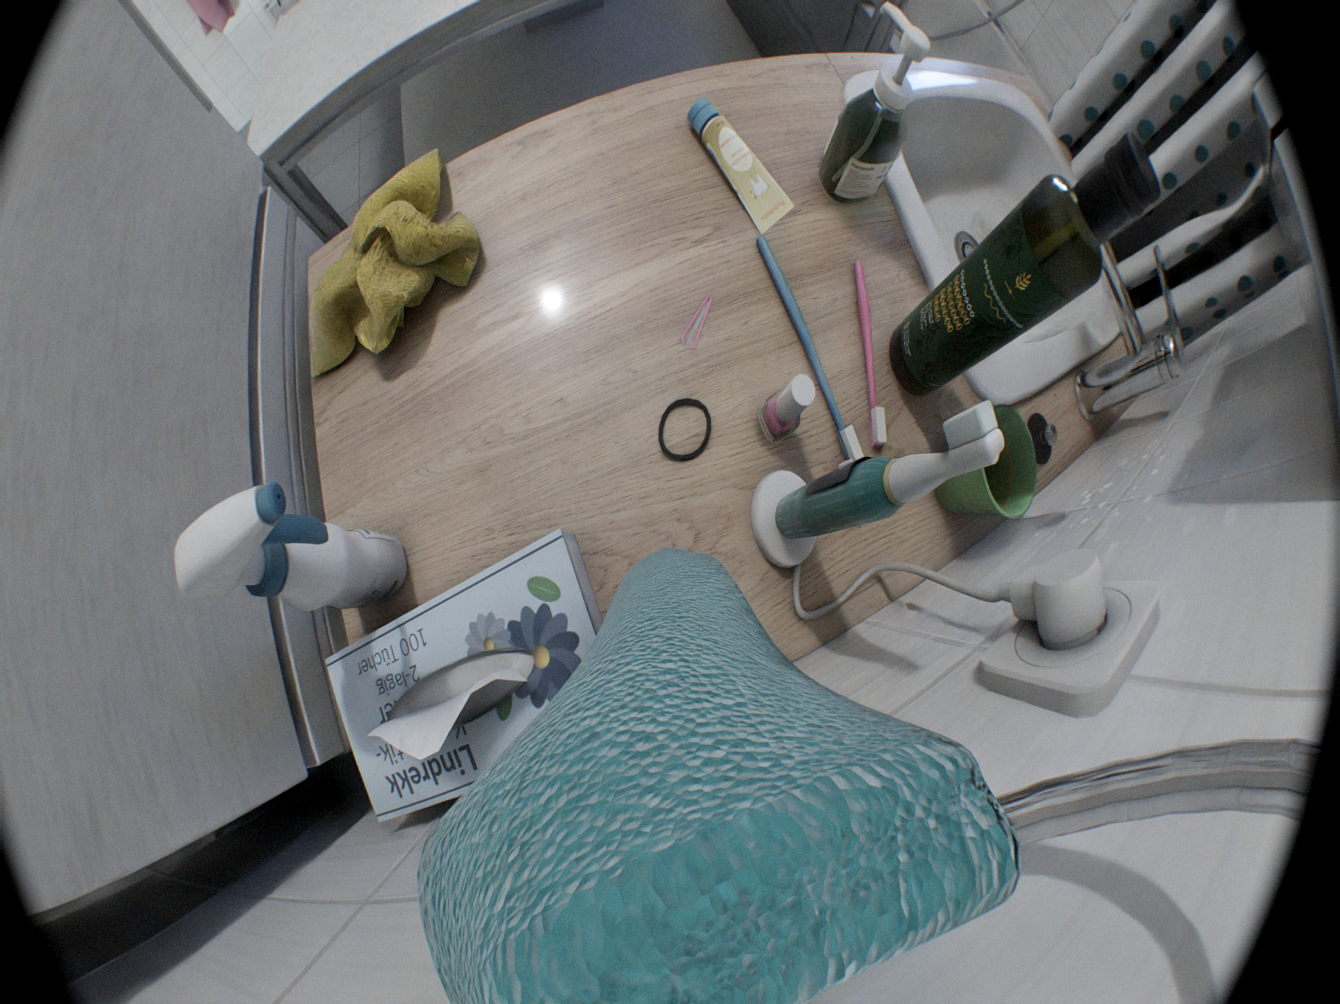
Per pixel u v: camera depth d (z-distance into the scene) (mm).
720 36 1127
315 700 319
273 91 416
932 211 526
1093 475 291
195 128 205
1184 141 158
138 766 110
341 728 344
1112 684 94
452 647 290
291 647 307
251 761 218
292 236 406
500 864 58
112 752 92
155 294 181
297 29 434
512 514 361
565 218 388
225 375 276
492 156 397
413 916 172
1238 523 68
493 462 366
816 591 356
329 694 345
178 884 165
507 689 294
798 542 342
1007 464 310
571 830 58
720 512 362
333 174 1344
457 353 375
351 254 377
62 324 78
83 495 105
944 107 426
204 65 930
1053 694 118
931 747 61
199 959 91
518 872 55
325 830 311
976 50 920
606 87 1099
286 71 420
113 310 132
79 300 93
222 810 172
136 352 162
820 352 376
